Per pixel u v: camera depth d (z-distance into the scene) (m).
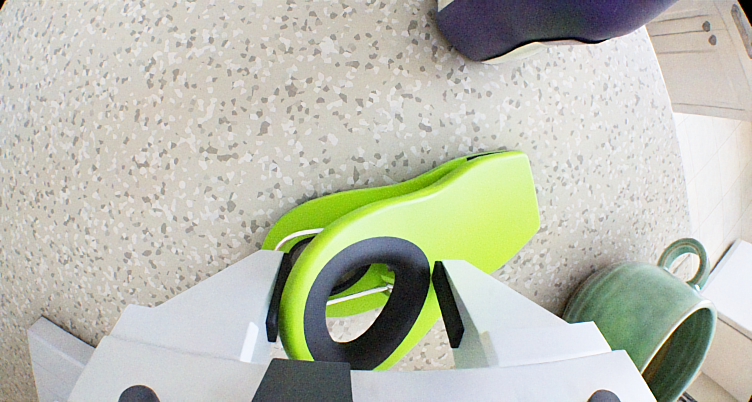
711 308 0.101
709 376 1.362
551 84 0.137
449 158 0.139
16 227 0.117
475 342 0.074
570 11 0.061
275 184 0.133
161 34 0.112
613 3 0.053
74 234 0.124
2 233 0.115
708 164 1.278
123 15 0.106
